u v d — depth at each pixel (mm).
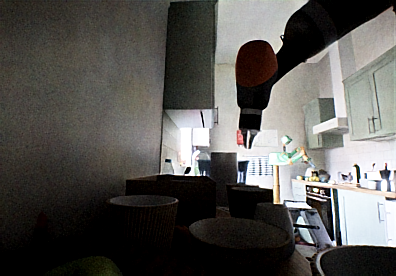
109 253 215
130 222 242
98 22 521
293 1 2370
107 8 565
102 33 542
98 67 525
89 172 491
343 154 2932
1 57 277
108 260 151
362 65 2576
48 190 364
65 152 408
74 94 433
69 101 418
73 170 432
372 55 2408
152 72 1013
